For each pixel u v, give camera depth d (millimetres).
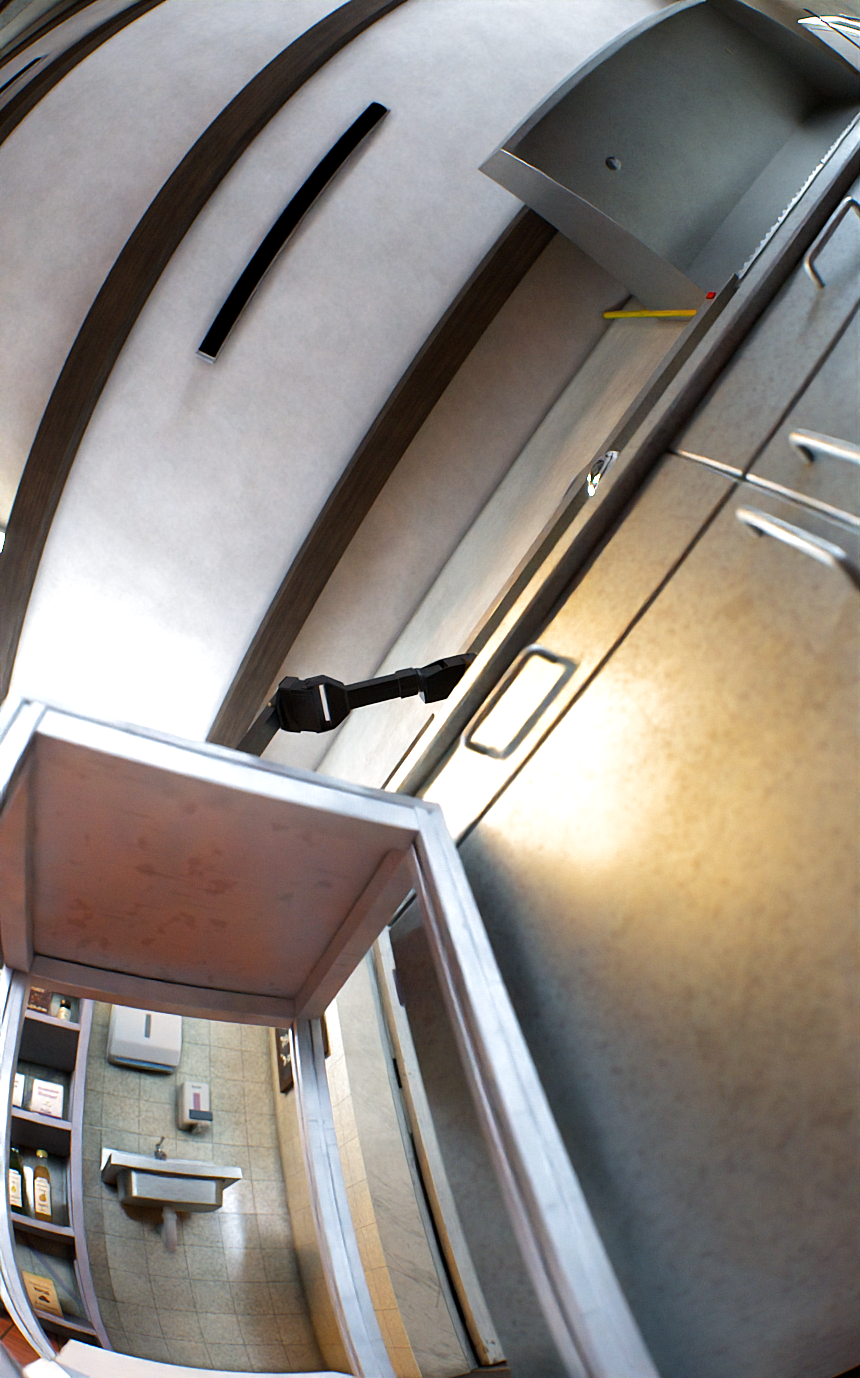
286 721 988
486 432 2217
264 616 2404
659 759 465
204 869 616
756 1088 288
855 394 393
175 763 499
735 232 1464
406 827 605
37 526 1773
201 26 839
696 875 395
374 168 1517
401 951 673
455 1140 472
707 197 1478
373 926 689
